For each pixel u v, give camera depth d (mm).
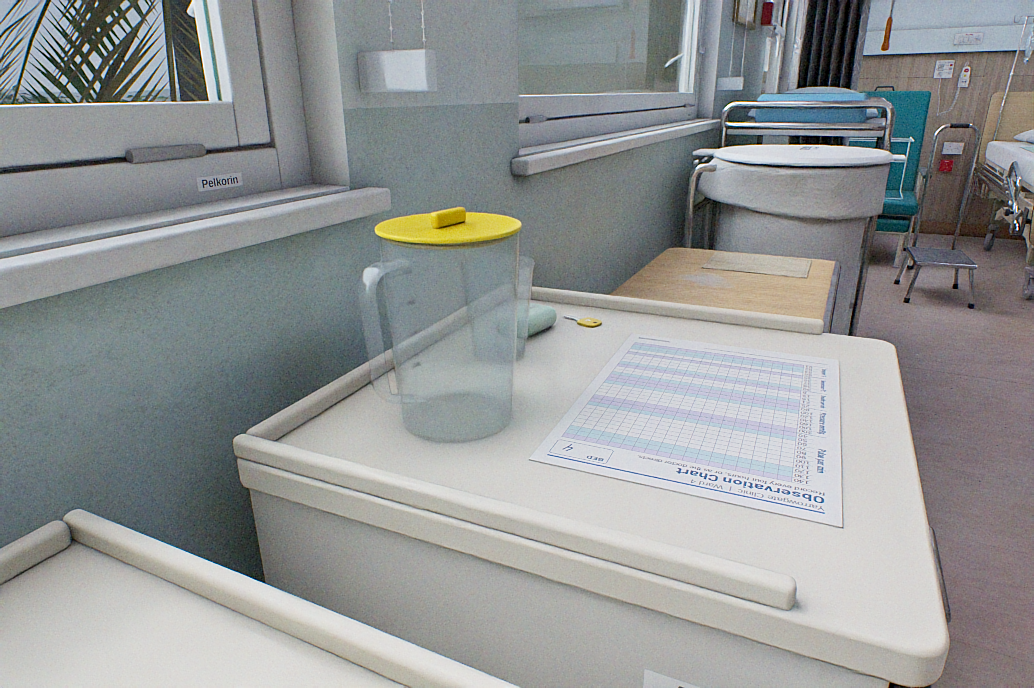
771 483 457
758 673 372
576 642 422
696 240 2357
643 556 372
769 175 1641
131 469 520
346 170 692
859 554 388
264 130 651
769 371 638
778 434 521
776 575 348
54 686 307
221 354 581
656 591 373
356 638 312
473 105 891
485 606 447
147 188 550
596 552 385
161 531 552
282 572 532
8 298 398
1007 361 2839
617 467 478
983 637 1416
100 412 490
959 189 5168
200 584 356
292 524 506
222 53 602
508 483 462
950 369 2765
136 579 375
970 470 2034
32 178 472
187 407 557
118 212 531
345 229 700
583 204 1311
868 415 553
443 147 842
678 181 1987
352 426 545
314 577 516
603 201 1414
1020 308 3517
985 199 5115
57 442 466
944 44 4893
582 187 1292
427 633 481
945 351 2955
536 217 1123
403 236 460
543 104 1202
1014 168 3644
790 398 582
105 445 498
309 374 684
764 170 1643
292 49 665
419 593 471
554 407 573
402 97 753
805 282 1378
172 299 530
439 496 424
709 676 387
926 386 2610
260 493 511
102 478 499
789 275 1422
